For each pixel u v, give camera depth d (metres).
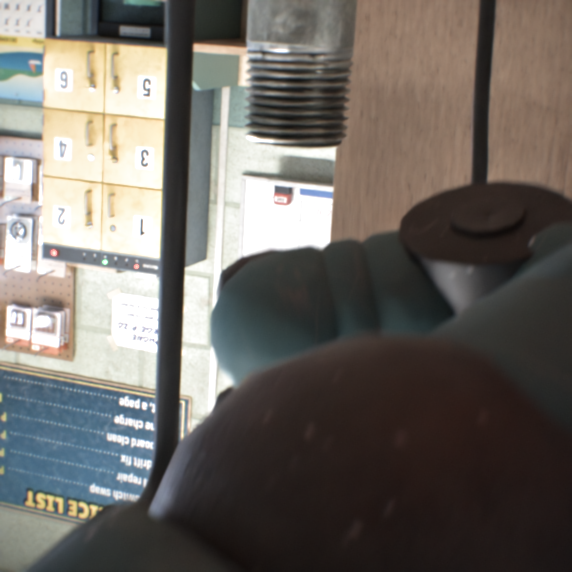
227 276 0.111
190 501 0.053
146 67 3.167
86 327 3.684
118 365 3.667
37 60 3.572
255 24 0.256
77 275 3.661
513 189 0.108
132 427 3.680
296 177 3.359
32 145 3.609
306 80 0.255
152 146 3.202
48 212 3.348
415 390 0.052
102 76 3.216
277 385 0.054
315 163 3.332
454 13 0.497
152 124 3.190
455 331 0.058
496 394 0.052
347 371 0.053
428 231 0.104
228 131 3.405
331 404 0.051
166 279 0.491
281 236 3.394
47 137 3.307
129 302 3.611
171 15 0.470
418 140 0.511
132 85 3.190
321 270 0.103
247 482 0.051
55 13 3.252
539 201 0.106
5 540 3.932
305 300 0.102
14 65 3.603
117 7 3.456
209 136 3.400
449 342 0.057
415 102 0.509
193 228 3.386
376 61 0.512
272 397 0.054
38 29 3.553
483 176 0.420
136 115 3.202
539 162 0.496
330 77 0.256
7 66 3.612
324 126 0.260
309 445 0.050
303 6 0.251
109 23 3.344
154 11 3.418
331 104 0.258
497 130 0.499
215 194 3.455
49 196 3.338
